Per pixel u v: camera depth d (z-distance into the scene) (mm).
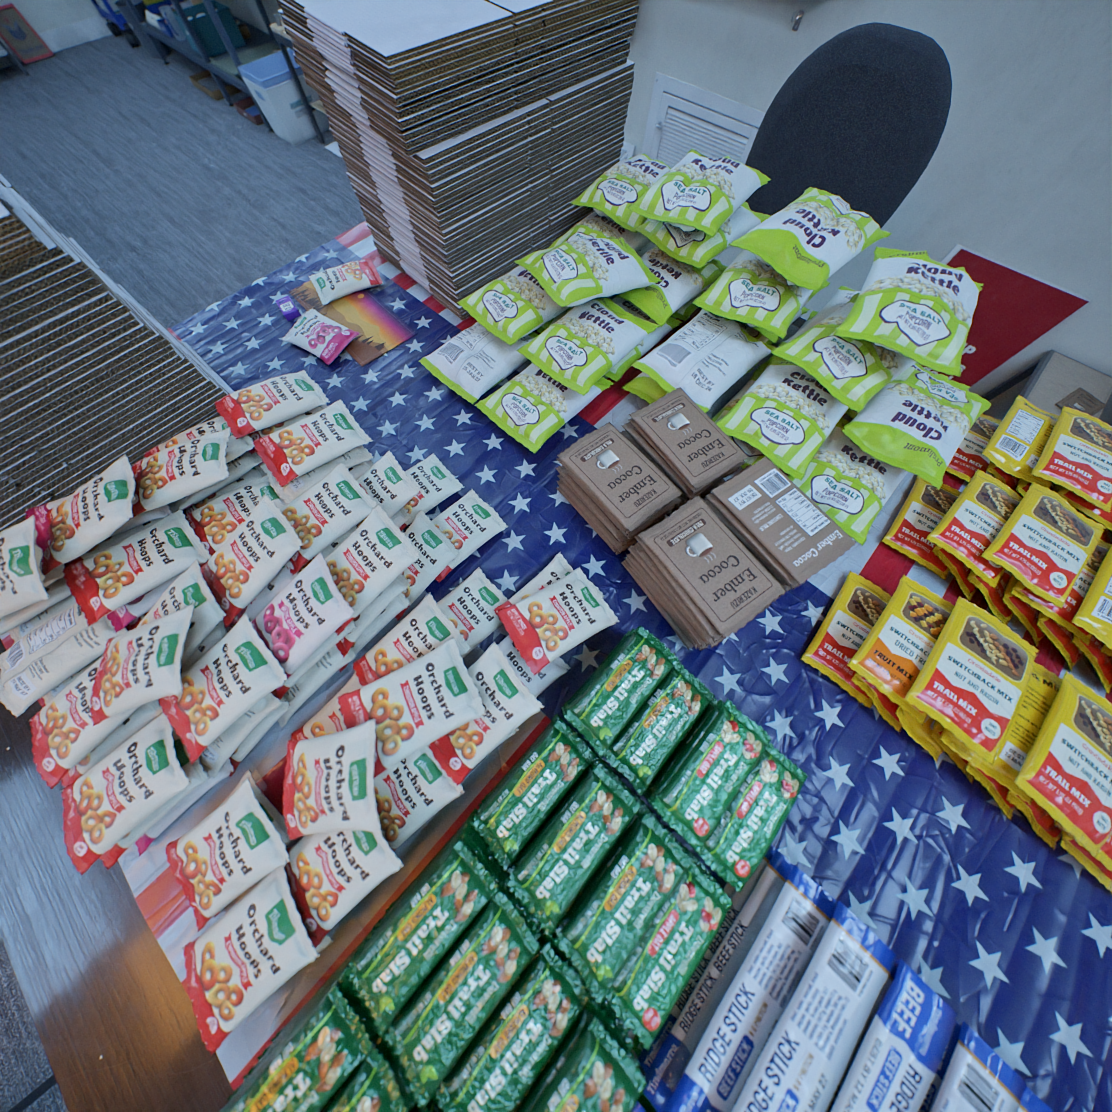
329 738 335
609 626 489
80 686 379
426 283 706
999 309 1310
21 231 322
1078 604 435
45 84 3091
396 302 725
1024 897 383
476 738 377
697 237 556
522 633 419
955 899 383
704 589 387
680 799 334
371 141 549
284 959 316
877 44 665
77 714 370
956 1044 320
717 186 508
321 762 324
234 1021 317
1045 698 399
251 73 2513
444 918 304
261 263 2204
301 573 389
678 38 1409
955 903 381
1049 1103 330
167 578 415
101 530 381
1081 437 503
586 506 516
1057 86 987
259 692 355
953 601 498
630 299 603
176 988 362
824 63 718
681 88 1498
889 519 544
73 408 420
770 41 1264
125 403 449
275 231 2319
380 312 712
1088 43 925
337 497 441
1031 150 1075
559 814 345
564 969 311
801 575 397
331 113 583
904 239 1366
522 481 572
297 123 2633
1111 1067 338
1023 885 386
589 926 302
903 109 691
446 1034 279
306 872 345
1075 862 393
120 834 344
